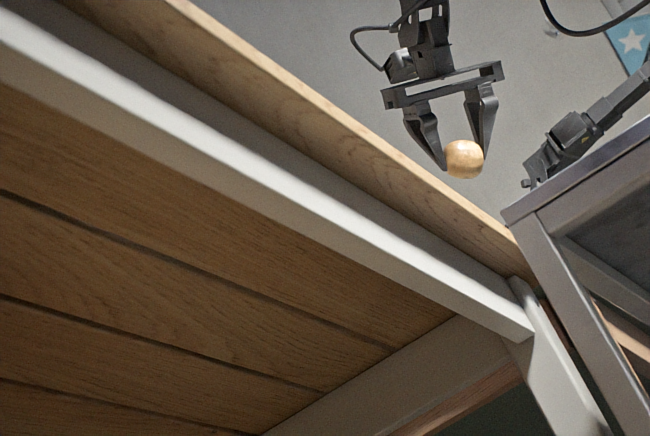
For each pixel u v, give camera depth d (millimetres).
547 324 1456
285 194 962
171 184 1023
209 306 1224
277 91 977
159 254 1120
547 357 1426
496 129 3878
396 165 1146
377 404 1505
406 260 1146
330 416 1524
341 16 4173
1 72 719
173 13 854
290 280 1248
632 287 1375
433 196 1225
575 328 1111
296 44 4216
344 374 1507
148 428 1403
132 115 801
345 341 1427
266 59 968
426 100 1706
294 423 1540
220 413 1451
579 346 1106
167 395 1352
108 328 1190
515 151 3839
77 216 1006
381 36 4100
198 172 885
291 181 993
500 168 3845
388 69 1813
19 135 894
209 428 1478
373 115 4049
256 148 966
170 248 1105
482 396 1625
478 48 3960
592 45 3819
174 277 1150
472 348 1475
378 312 1398
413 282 1184
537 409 2019
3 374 1168
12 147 902
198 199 1058
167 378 1318
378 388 1509
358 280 1311
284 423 1545
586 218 1146
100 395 1287
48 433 1310
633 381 1086
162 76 881
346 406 1519
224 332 1284
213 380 1369
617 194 1130
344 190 1104
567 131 2072
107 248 1063
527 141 3831
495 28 3953
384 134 4019
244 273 1198
